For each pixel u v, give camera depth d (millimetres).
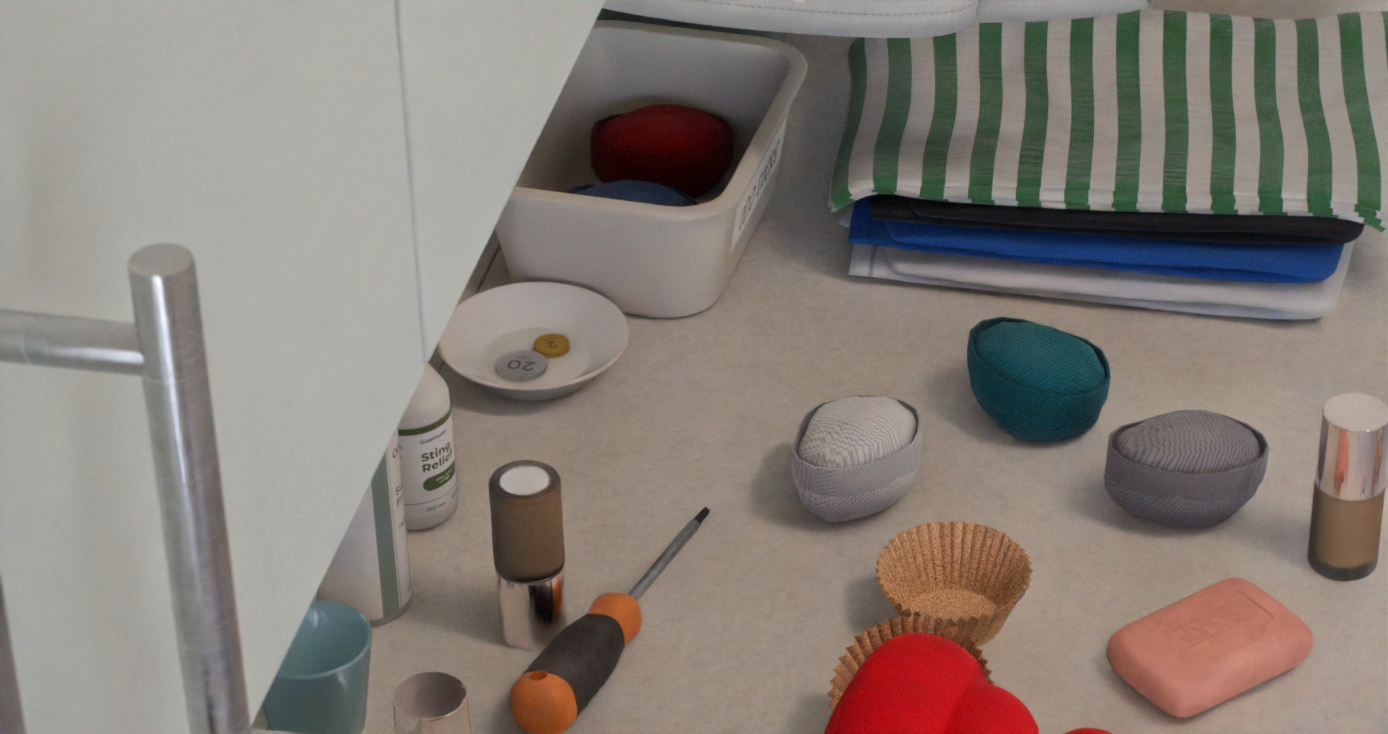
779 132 2104
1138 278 2039
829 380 1990
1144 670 1735
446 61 950
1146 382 1981
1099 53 2154
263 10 793
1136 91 2118
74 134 687
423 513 1871
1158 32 2161
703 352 2016
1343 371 1986
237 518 810
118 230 716
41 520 689
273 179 812
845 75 2279
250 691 832
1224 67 2139
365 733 1742
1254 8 2268
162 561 762
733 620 1810
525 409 1972
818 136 2215
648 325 2040
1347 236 2003
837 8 1916
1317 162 2040
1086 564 1843
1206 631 1749
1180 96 2112
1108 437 1938
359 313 892
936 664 1611
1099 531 1867
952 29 1915
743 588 1832
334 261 866
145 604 754
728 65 2151
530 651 1793
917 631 1720
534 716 1719
